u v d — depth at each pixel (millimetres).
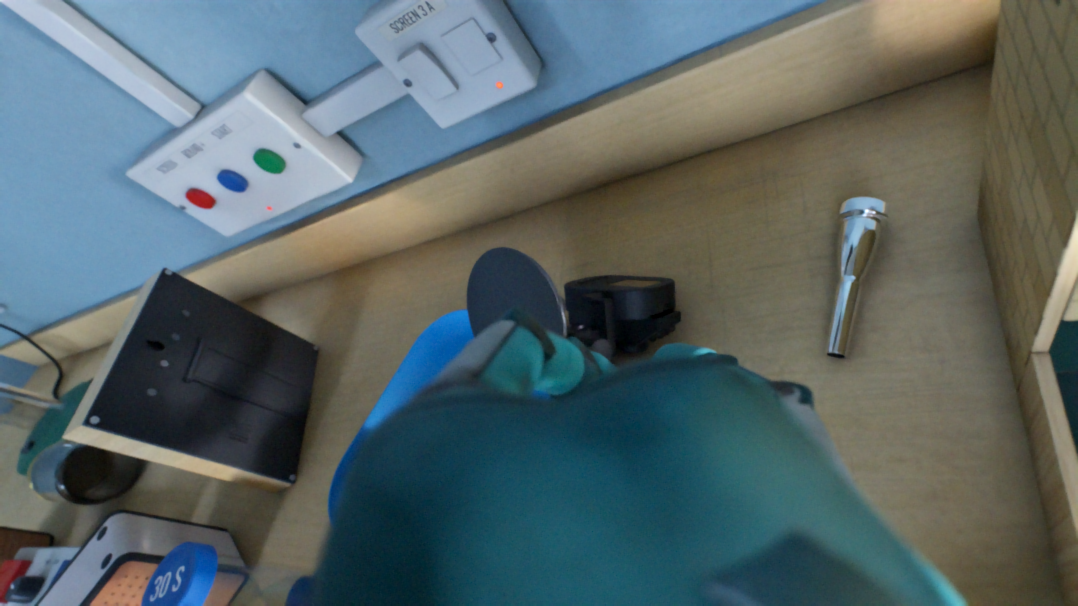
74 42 366
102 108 445
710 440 58
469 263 460
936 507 202
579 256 389
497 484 55
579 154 393
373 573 51
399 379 388
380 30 314
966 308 235
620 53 343
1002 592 181
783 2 303
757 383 68
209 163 434
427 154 444
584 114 362
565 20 329
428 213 477
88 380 846
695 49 335
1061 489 161
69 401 761
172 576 261
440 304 449
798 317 274
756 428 61
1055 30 126
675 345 188
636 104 349
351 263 569
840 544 53
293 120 395
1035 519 186
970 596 184
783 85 324
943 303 241
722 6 310
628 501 54
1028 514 188
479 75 333
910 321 244
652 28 326
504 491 54
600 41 338
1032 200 160
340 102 383
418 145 437
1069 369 196
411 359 393
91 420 317
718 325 296
